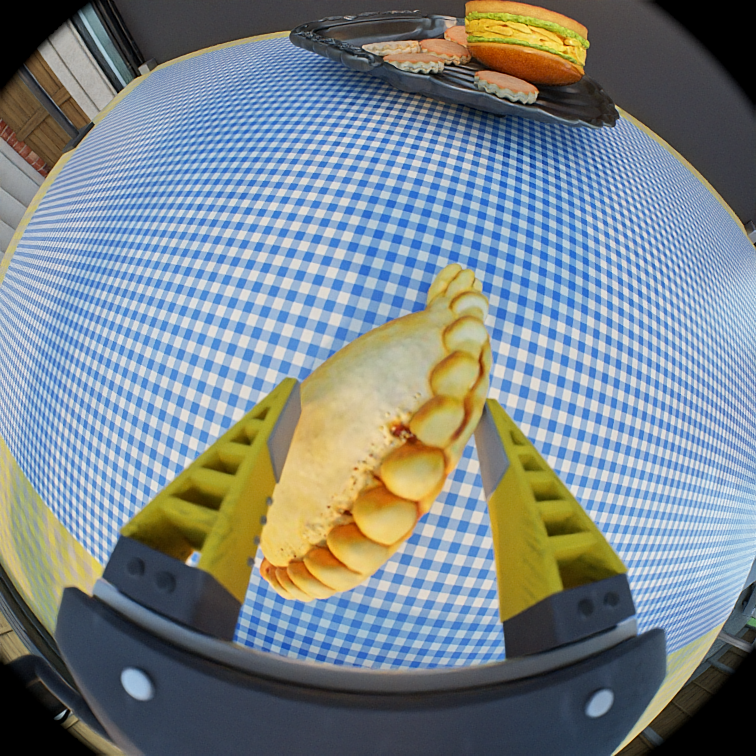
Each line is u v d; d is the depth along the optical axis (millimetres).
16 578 116
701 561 117
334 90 191
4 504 136
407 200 166
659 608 114
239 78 206
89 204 184
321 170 172
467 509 139
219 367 153
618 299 155
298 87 194
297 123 183
